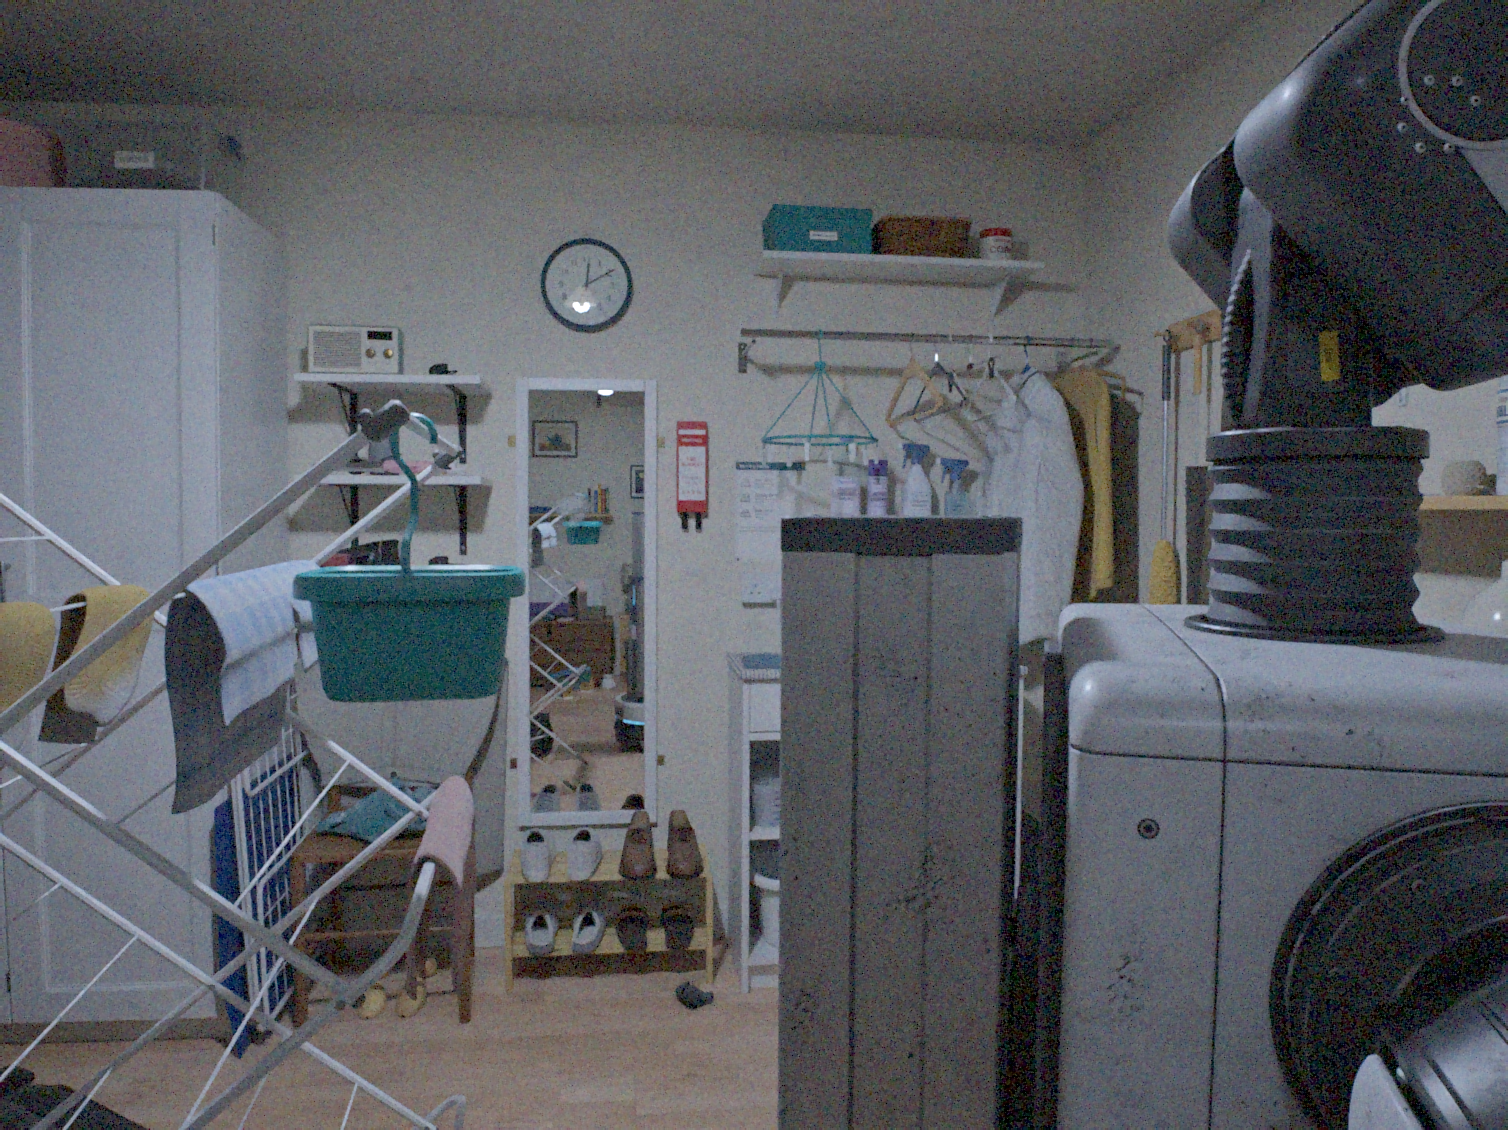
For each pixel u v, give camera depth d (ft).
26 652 2.982
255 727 3.536
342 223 9.400
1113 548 9.163
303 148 9.327
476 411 9.624
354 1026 8.237
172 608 2.717
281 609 3.288
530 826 9.851
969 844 1.273
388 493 9.556
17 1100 6.697
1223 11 7.379
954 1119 1.292
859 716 1.313
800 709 1.325
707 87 8.875
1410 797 0.909
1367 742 0.919
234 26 7.669
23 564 7.530
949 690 1.273
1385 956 0.842
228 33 7.782
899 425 10.132
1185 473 8.002
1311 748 0.930
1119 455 9.585
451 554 9.651
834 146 9.935
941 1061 1.293
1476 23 1.007
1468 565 5.557
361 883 9.676
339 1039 8.025
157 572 7.677
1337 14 6.541
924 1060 1.300
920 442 10.166
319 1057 4.224
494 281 9.593
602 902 9.969
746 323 9.903
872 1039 1.325
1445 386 1.195
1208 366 8.103
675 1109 7.134
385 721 9.322
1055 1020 1.112
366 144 9.395
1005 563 1.249
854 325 10.034
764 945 9.183
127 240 7.548
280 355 9.135
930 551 1.271
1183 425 8.477
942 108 9.304
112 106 9.102
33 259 7.470
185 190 7.562
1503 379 4.719
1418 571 5.922
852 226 9.327
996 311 10.195
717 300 9.859
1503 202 1.018
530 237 9.616
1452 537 5.669
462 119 9.492
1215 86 7.950
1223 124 7.852
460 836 3.627
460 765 9.372
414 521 2.902
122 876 7.736
